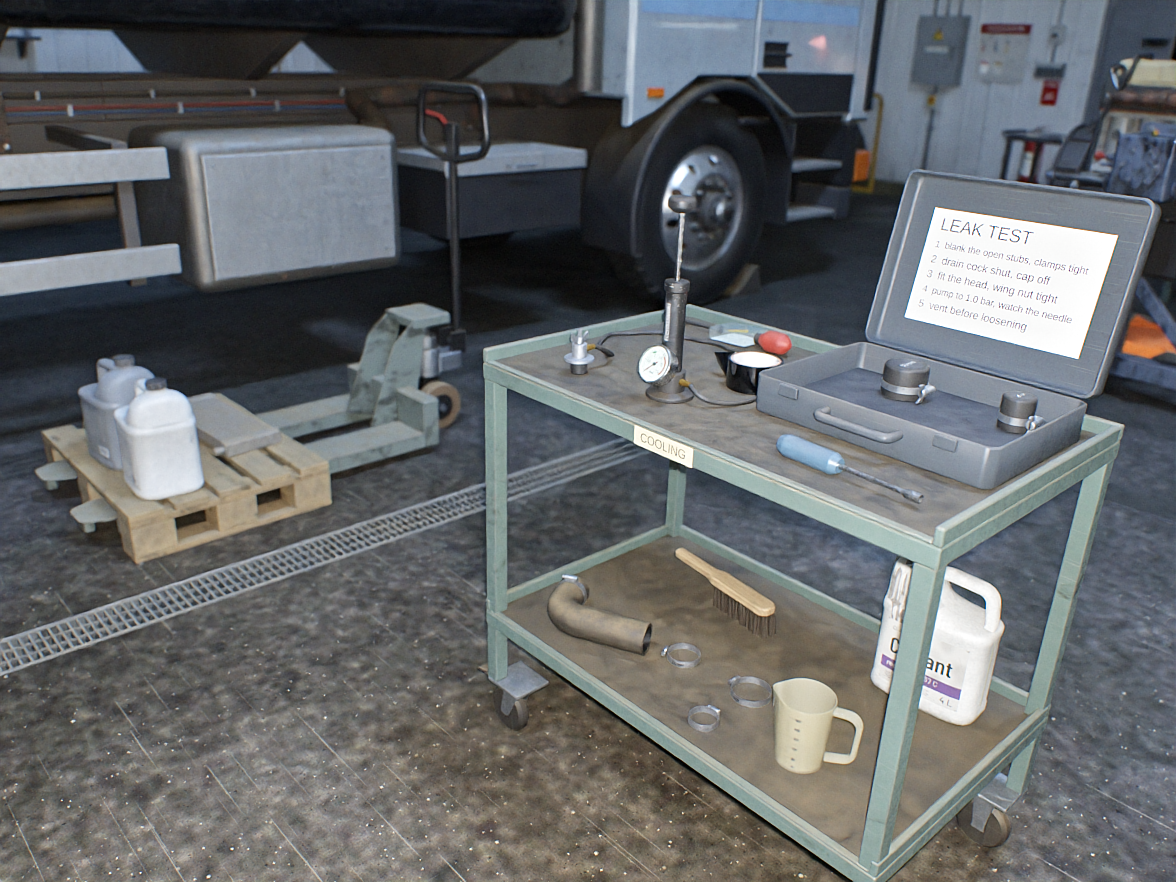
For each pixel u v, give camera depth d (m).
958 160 9.410
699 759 1.554
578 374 1.675
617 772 1.942
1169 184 3.816
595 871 1.706
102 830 1.756
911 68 9.542
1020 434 1.431
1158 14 7.866
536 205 4.386
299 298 5.367
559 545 2.815
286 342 4.592
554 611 1.851
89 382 3.994
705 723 1.627
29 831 1.747
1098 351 1.460
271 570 2.641
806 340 1.856
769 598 2.004
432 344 3.539
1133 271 1.393
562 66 4.750
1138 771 1.983
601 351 1.809
